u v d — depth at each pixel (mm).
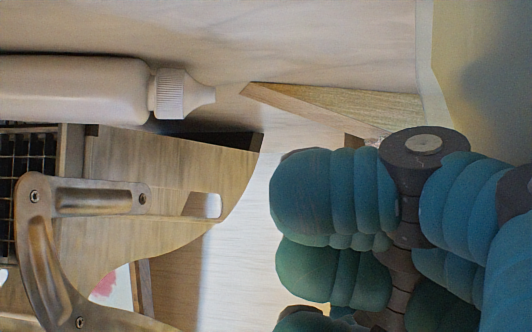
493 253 105
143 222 514
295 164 127
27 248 417
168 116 371
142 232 514
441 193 118
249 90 430
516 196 109
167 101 366
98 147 475
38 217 423
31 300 419
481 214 113
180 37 320
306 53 339
